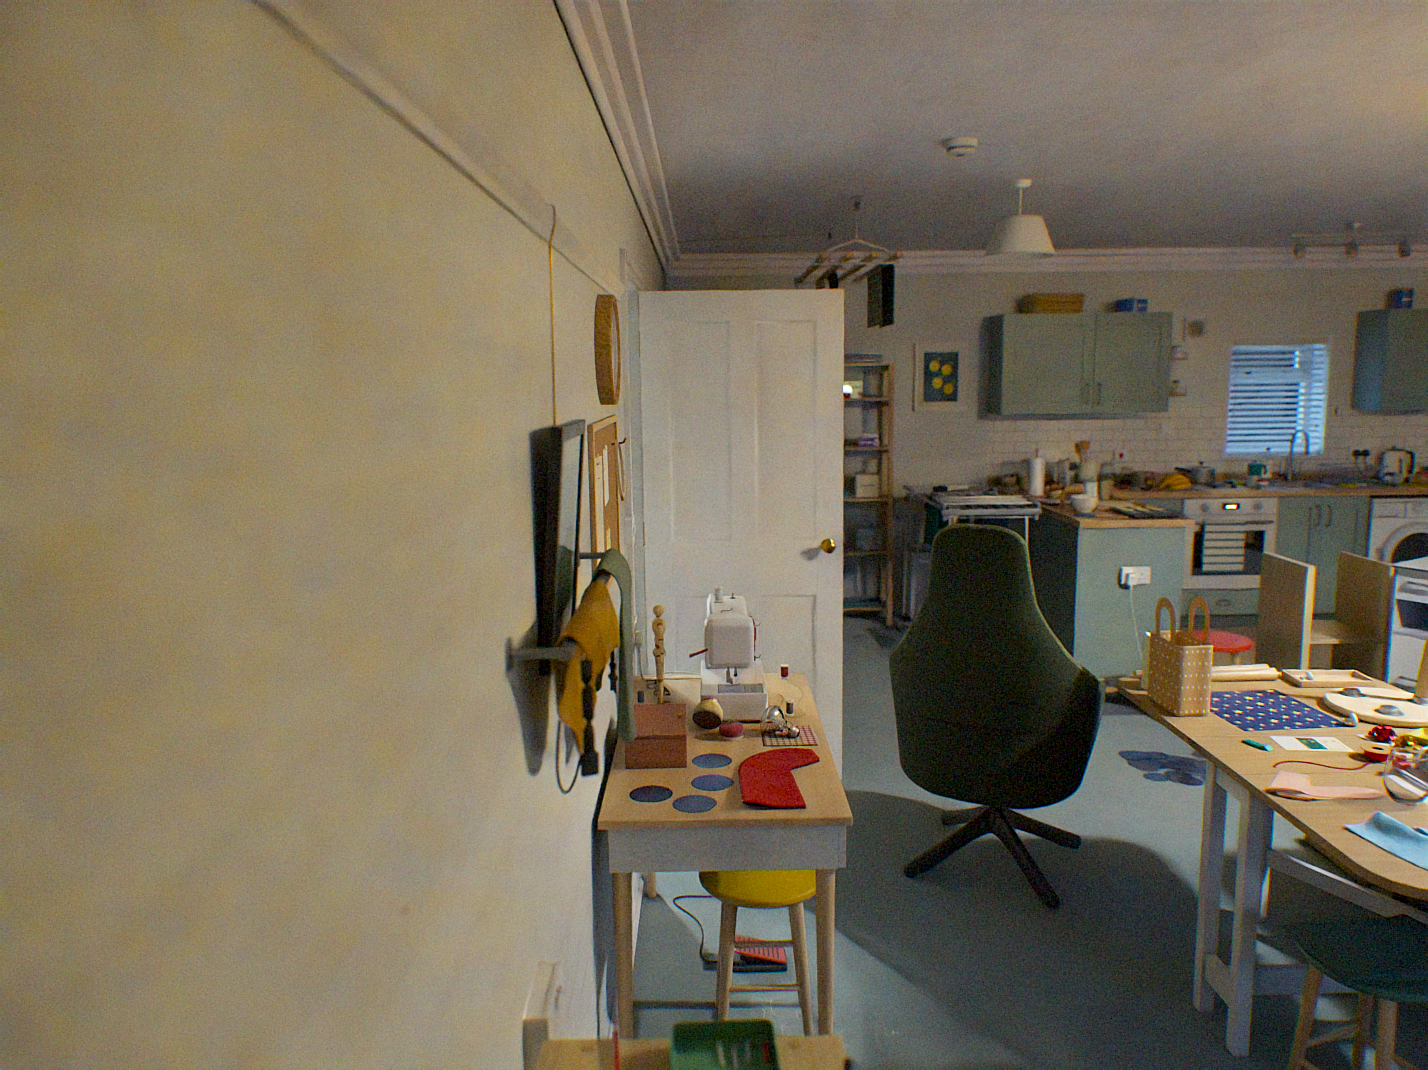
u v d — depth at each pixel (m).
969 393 7.138
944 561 3.193
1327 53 2.678
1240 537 6.595
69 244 0.431
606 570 1.839
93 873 0.441
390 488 0.862
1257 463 6.763
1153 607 5.502
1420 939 2.246
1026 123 3.392
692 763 2.566
